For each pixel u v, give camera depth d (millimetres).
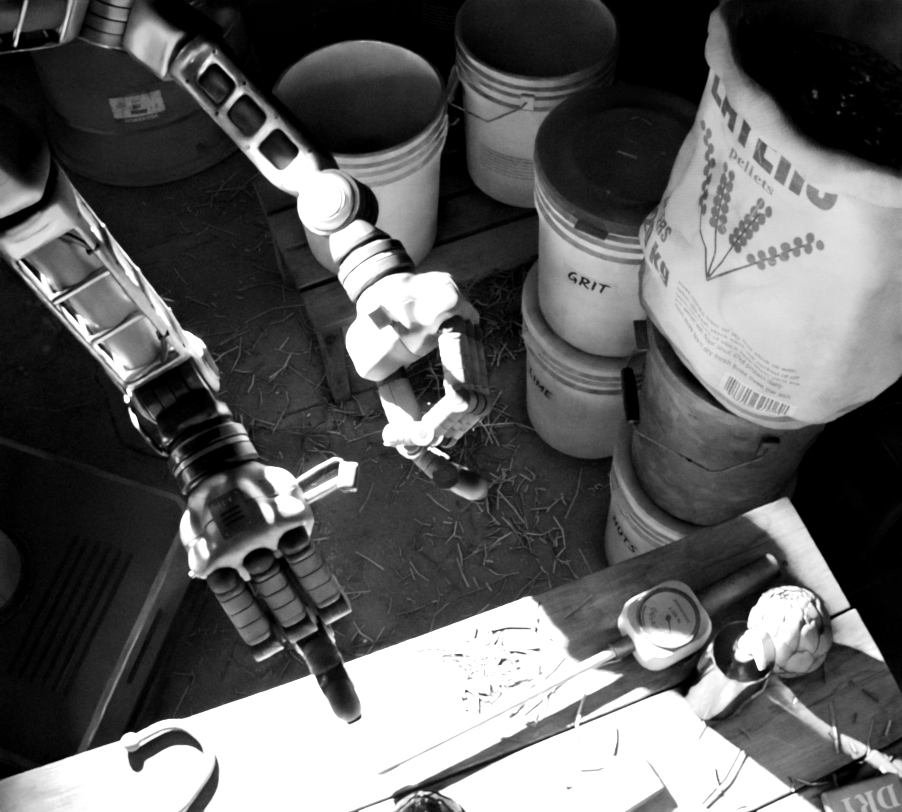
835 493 1976
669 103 1677
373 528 2119
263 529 949
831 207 1024
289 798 1120
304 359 2332
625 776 1118
